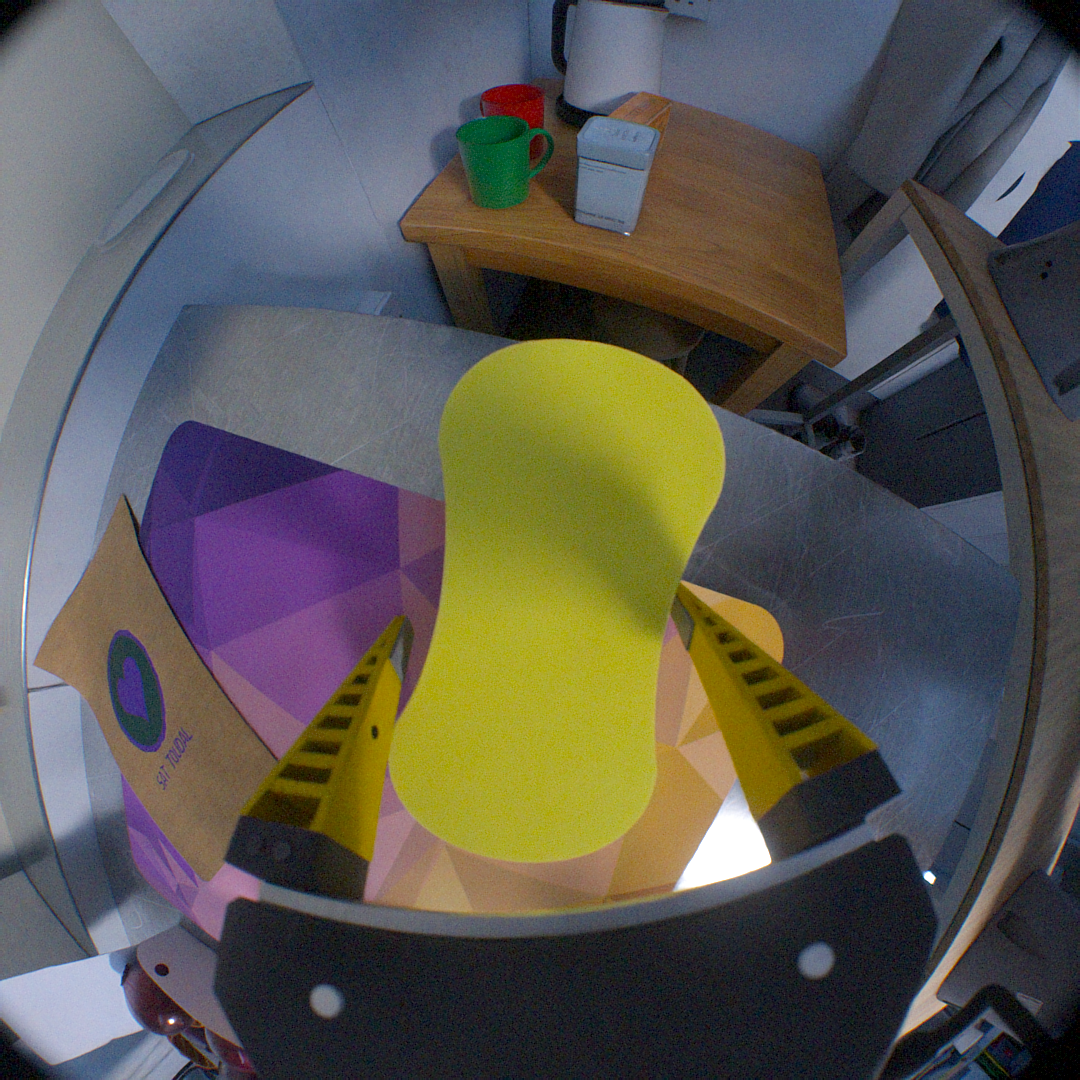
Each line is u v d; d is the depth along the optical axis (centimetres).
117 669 14.8
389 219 36.3
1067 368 11.9
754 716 7.0
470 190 33.7
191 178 13.7
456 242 37.9
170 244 14.6
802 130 34.6
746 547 14.8
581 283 43.1
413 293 49.9
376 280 40.4
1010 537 18.2
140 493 16.5
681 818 13.3
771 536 14.8
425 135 32.1
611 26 20.0
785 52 21.3
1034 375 15.3
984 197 20.6
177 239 14.9
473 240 37.0
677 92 38.2
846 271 35.3
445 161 39.0
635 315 69.2
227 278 21.0
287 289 27.9
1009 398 16.5
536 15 27.7
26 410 12.5
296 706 14.4
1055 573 13.4
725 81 32.1
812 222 34.5
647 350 68.0
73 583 15.2
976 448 52.9
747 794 6.9
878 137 23.2
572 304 113.2
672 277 34.0
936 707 13.2
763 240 34.1
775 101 31.6
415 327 16.5
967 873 12.8
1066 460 14.2
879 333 71.0
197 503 15.7
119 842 13.8
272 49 10.4
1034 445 14.7
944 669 13.5
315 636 14.7
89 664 15.3
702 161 36.1
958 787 12.2
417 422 15.9
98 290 13.0
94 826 14.2
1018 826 10.6
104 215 14.7
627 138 23.7
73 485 14.2
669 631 14.2
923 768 12.8
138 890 13.2
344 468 15.9
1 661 10.5
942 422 65.4
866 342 76.8
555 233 34.7
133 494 16.5
